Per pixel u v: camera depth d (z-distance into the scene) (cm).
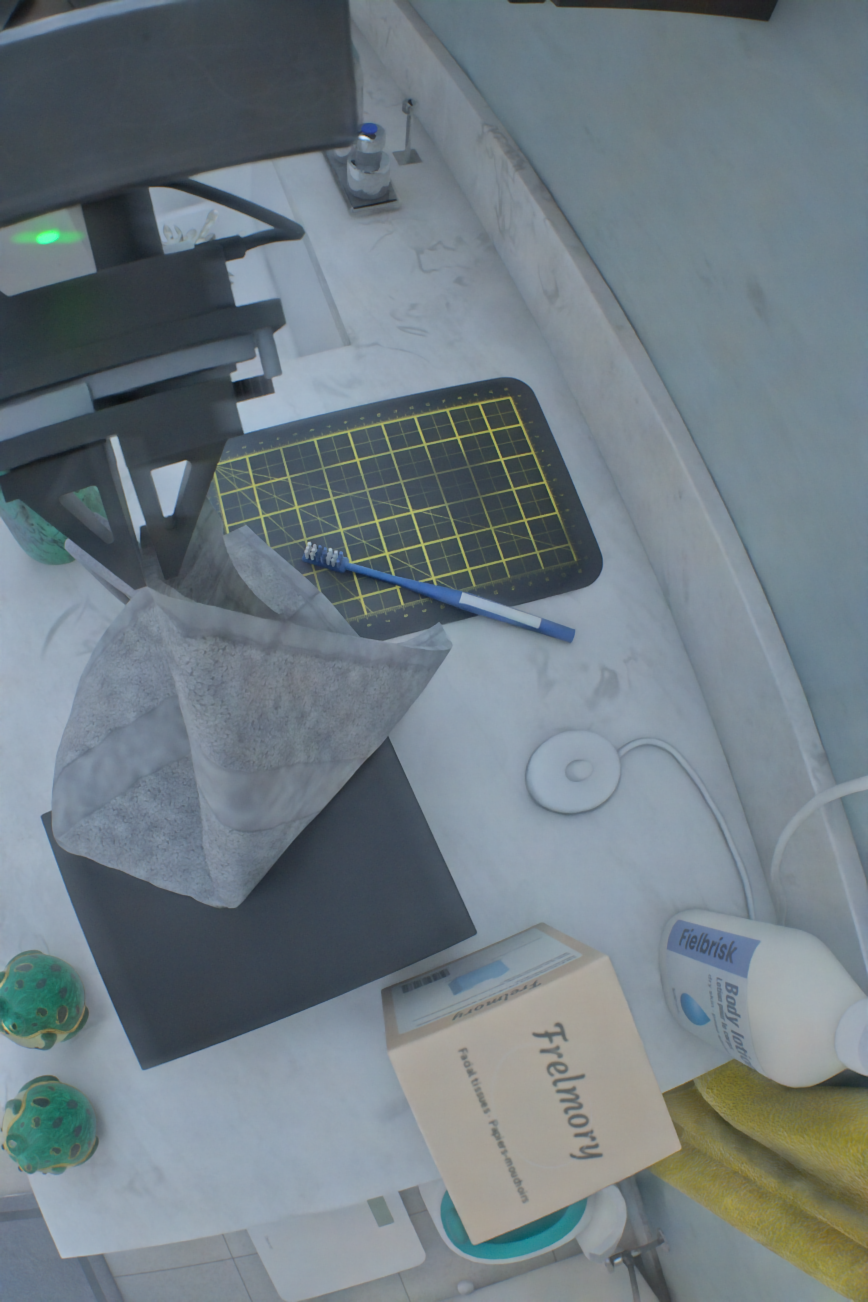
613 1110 28.3
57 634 45.3
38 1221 105.3
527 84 41.1
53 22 5.9
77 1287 102.3
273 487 47.8
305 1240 106.3
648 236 36.6
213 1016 33.9
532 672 45.7
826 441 29.4
